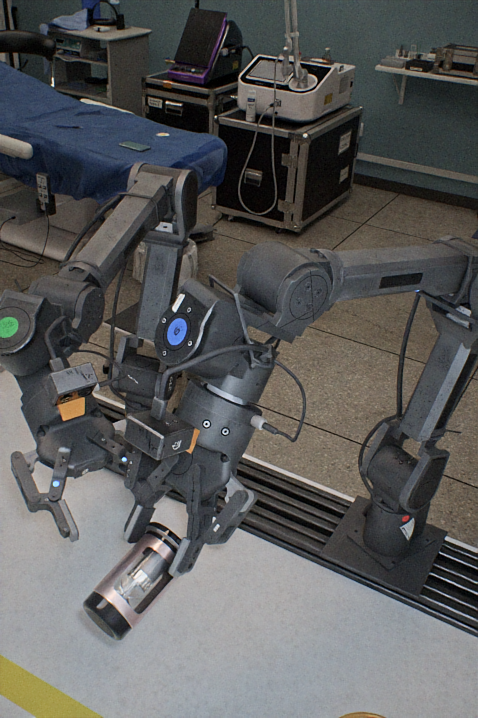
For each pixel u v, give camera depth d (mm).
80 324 813
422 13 4357
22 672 875
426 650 928
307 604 978
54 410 749
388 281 718
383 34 4517
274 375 2981
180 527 1083
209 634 931
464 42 4314
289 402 2828
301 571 1025
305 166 3947
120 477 1168
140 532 716
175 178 1001
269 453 2564
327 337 3260
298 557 1046
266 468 1157
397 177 4871
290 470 2494
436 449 927
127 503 1120
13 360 742
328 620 958
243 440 669
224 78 4815
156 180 992
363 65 4659
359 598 991
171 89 4634
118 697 854
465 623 951
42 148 3360
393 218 4519
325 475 2481
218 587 994
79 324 811
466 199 4698
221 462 667
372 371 3043
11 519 1080
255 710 849
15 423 1270
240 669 892
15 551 1030
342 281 673
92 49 5017
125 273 3696
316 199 4233
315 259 663
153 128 3664
